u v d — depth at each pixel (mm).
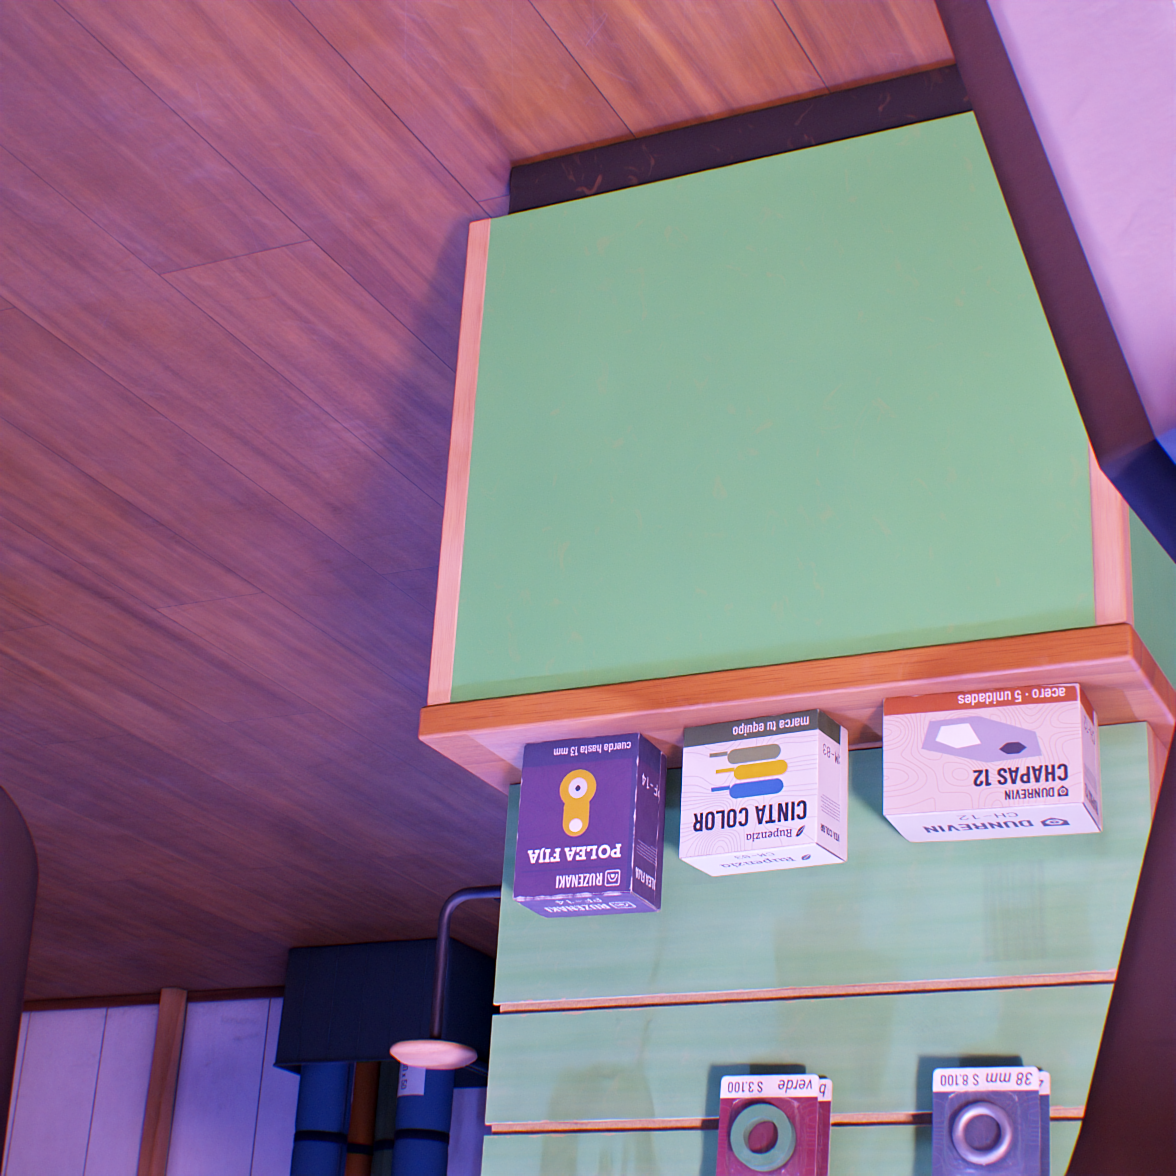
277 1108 5309
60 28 1926
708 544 1796
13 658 3393
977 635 1658
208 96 2007
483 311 1998
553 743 1825
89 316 2394
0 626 3270
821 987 1743
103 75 1986
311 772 3839
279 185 2136
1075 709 1631
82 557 3012
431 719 1844
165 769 3868
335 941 4975
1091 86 65
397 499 2784
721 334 1871
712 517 1804
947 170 1833
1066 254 61
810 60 1910
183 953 5166
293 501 2807
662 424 1862
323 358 2453
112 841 4313
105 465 2738
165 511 2856
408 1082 4817
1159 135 62
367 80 1971
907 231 1827
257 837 4232
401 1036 4827
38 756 3839
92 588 3113
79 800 4070
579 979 1837
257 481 2757
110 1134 5495
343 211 2173
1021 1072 1604
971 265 1787
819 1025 1728
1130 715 1699
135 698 3532
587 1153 1773
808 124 1948
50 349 2468
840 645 1706
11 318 2407
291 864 4397
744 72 1931
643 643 1787
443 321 2362
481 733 1821
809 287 1849
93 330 2422
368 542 2913
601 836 1774
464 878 4424
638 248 1947
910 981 1710
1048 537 1664
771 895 1789
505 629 1852
